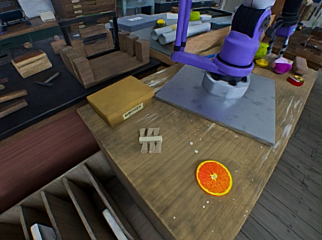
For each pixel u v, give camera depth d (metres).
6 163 0.447
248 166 0.313
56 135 0.525
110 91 0.396
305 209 1.011
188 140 0.358
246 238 0.906
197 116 0.413
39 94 0.472
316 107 1.824
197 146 0.347
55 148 0.556
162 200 0.267
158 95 0.451
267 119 0.392
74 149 0.631
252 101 0.443
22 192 0.562
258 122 0.384
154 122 0.395
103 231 0.531
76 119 0.547
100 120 0.397
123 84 0.419
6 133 0.367
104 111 0.344
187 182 0.290
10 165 0.461
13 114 0.408
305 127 1.575
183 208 0.258
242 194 0.274
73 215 0.605
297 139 1.459
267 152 0.337
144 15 1.085
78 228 0.563
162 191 0.278
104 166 0.689
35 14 1.910
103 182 0.780
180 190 0.279
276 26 0.426
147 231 0.656
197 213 0.253
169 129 0.380
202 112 0.405
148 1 2.354
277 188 1.123
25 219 0.435
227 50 0.377
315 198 1.061
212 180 0.287
